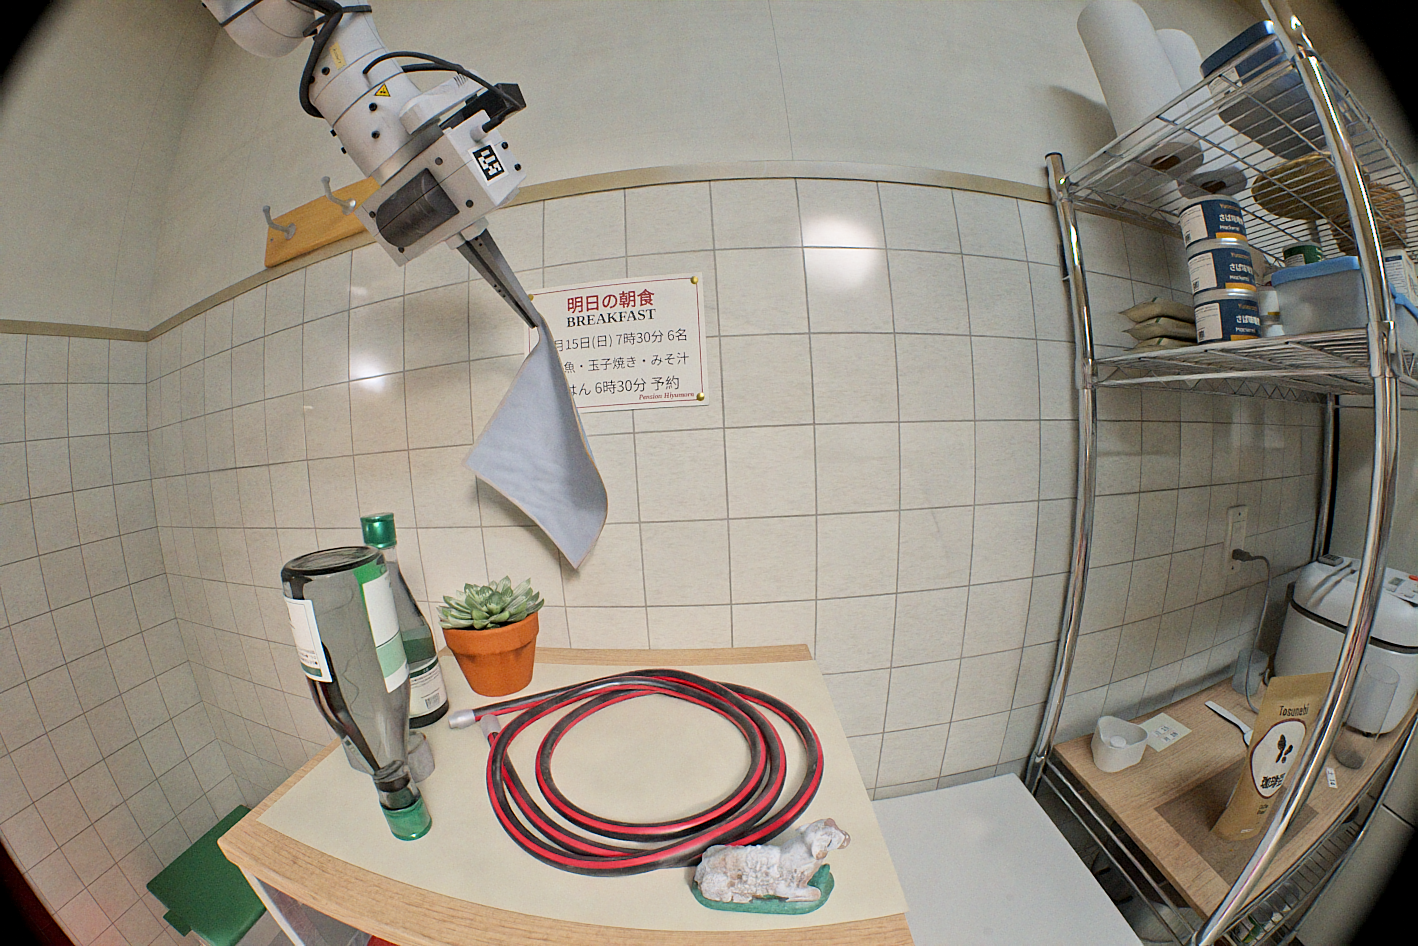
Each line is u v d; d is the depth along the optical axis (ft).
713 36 1.516
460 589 1.850
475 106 1.022
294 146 1.649
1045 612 1.725
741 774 1.046
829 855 0.758
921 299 1.616
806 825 0.679
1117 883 1.151
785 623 1.787
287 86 1.600
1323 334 0.463
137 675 1.622
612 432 1.739
